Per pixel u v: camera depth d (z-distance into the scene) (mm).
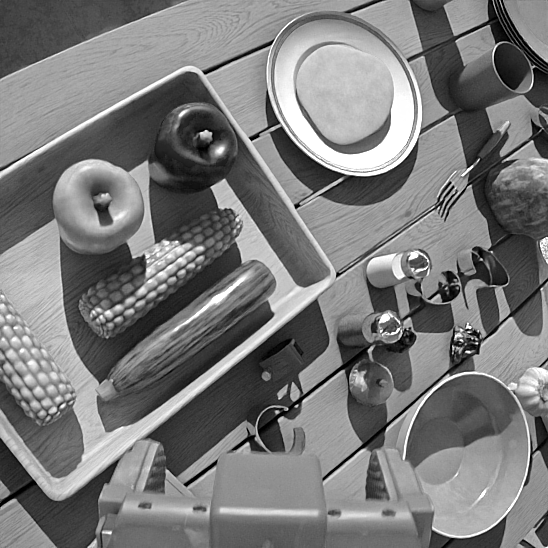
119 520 201
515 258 884
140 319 648
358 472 737
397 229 803
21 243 606
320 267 711
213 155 613
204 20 727
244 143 680
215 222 656
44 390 556
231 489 185
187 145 604
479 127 887
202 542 192
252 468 197
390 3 850
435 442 781
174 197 679
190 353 628
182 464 653
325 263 702
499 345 851
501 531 818
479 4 927
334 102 761
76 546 596
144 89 640
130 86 680
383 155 790
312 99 754
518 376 860
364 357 760
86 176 557
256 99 743
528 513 842
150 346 612
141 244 658
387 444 758
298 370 722
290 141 754
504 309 863
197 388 625
